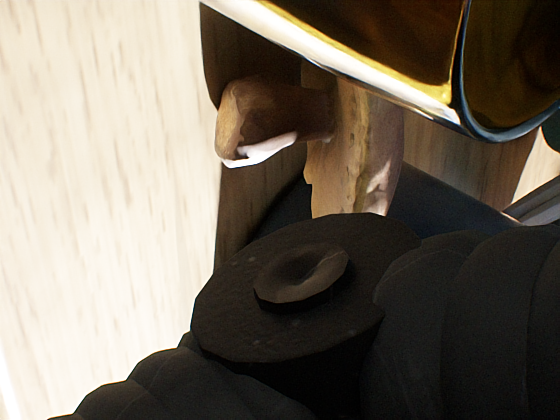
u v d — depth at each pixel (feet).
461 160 1.499
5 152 0.861
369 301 0.189
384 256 0.197
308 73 1.073
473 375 0.177
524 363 0.176
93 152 0.937
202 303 0.203
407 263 0.192
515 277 0.181
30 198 0.905
